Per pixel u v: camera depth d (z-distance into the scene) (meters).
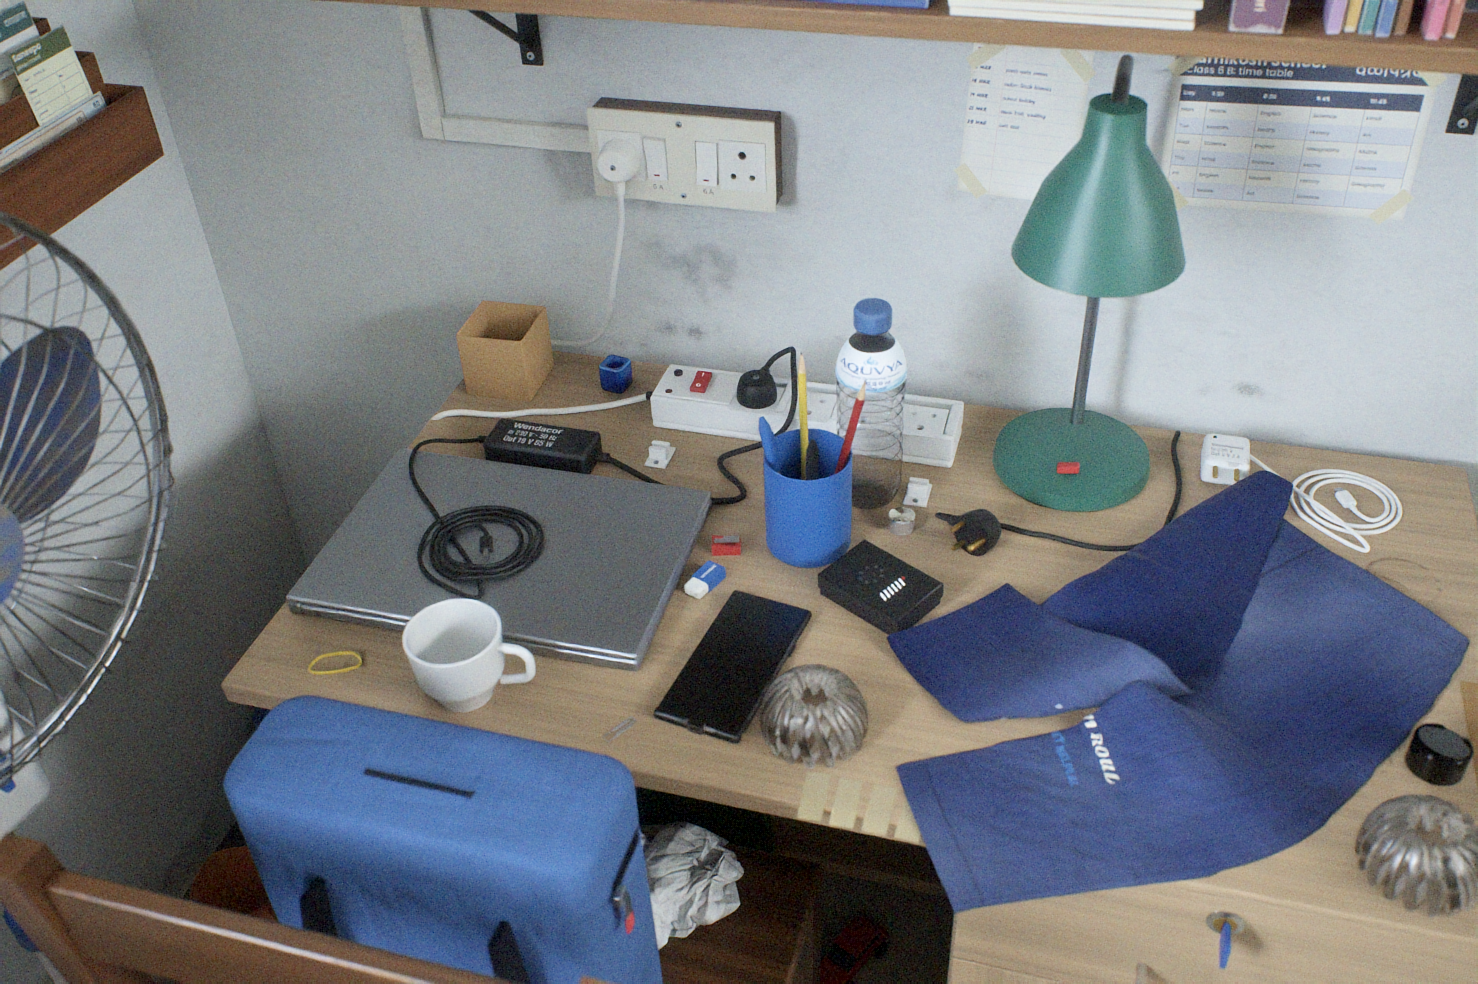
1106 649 1.081
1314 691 1.086
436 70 1.382
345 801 0.912
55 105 1.242
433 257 1.531
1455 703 1.075
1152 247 1.027
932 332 1.408
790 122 1.311
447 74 1.385
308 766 0.936
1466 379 1.276
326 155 1.488
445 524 1.252
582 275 1.489
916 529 1.266
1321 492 1.286
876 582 1.176
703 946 1.271
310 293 1.615
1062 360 1.385
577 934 0.905
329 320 1.633
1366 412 1.325
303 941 0.798
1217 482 1.297
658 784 1.059
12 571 0.873
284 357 1.691
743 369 1.504
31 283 1.360
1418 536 1.232
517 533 1.250
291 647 1.175
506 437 1.355
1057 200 1.035
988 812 1.005
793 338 1.461
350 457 1.767
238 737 1.824
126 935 0.843
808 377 1.486
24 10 1.247
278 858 0.953
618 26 1.301
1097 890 0.951
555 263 1.489
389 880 0.928
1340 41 0.924
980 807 1.009
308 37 1.404
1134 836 0.983
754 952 1.264
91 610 1.513
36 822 1.478
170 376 1.584
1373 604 1.158
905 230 1.346
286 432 1.772
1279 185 1.214
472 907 0.919
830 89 1.279
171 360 1.582
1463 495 1.275
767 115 1.298
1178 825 0.986
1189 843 0.975
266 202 1.551
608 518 1.262
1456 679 1.095
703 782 1.042
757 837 1.654
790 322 1.450
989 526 1.212
